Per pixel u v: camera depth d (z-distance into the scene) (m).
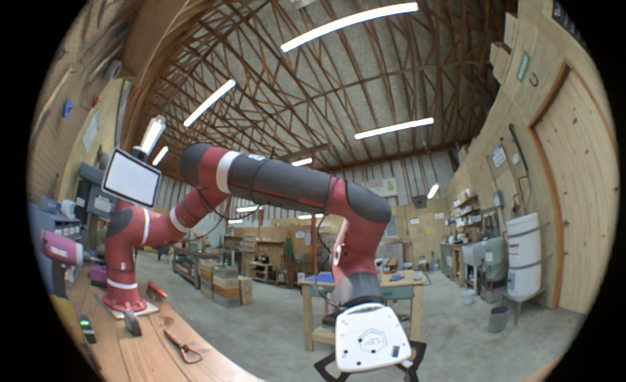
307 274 4.359
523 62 0.575
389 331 0.171
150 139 1.519
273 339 1.421
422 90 4.207
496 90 3.216
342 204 0.279
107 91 0.366
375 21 2.917
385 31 3.095
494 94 3.353
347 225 0.311
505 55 0.844
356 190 0.290
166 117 5.356
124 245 0.268
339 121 5.659
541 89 0.491
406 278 1.270
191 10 0.956
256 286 3.923
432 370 0.594
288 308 2.550
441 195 5.299
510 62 0.780
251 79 4.598
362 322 0.193
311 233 4.714
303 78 4.480
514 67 0.756
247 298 2.576
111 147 1.037
